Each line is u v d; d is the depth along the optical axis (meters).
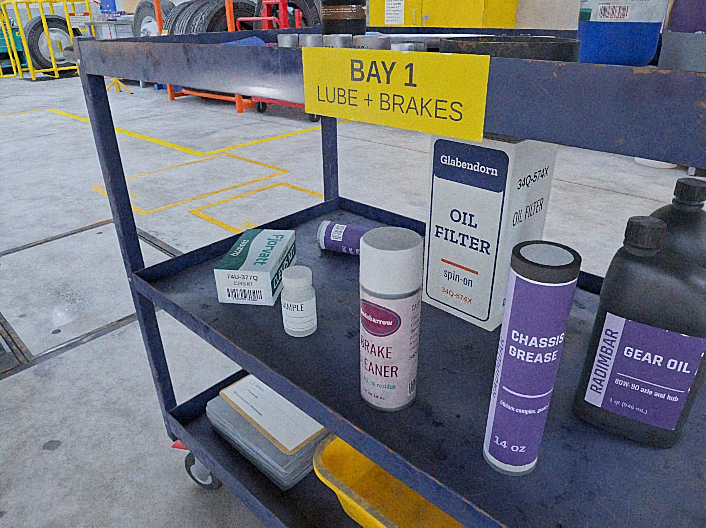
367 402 0.580
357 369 0.639
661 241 0.453
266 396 0.980
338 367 0.644
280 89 0.413
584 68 0.248
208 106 5.462
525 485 0.477
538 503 0.458
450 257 0.717
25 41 8.047
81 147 3.883
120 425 1.226
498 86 0.283
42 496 1.038
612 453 0.508
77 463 1.119
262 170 3.193
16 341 1.554
